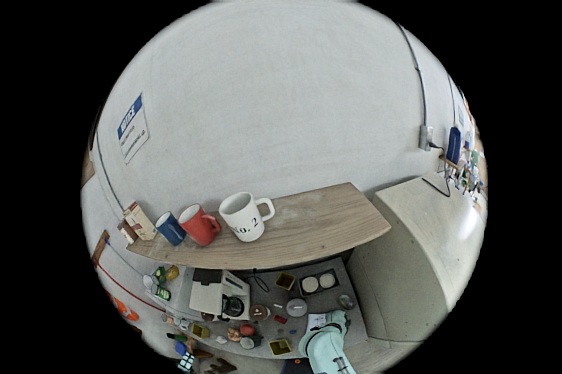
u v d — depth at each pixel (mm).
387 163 360
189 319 301
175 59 96
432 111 193
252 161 325
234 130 272
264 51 159
